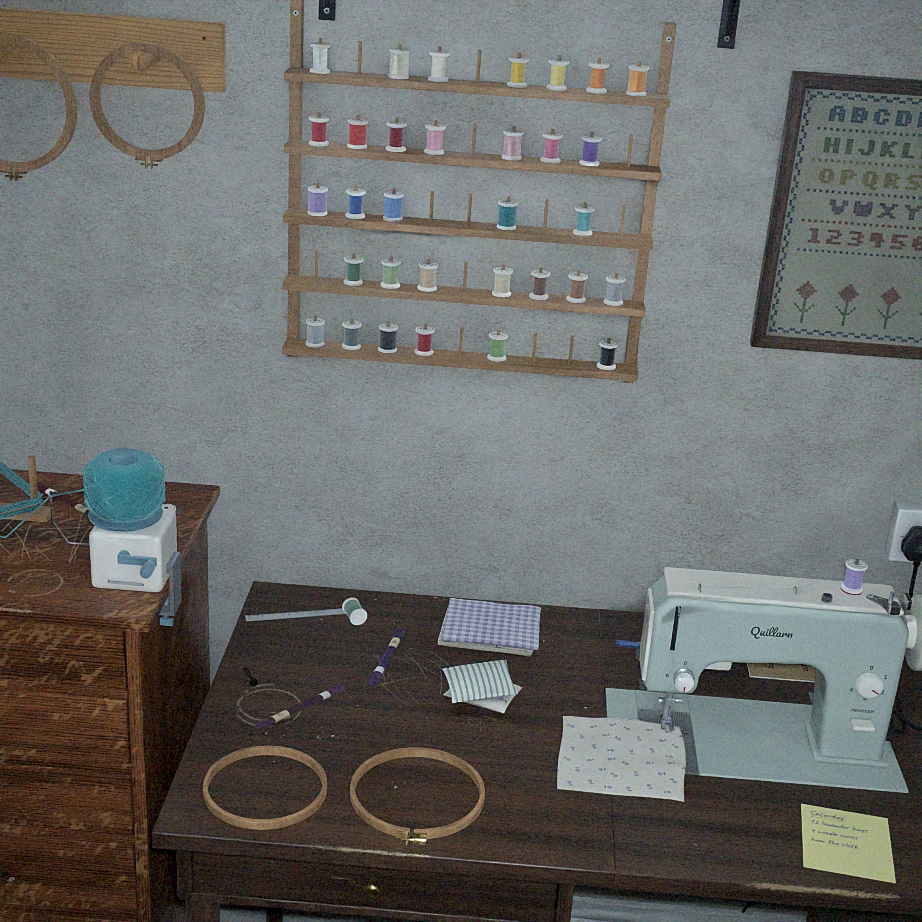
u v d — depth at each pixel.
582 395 2.023
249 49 1.850
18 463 2.121
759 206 1.896
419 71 1.849
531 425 2.047
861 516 2.076
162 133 1.902
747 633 1.739
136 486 1.726
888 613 1.712
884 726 1.784
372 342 2.008
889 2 1.780
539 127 1.870
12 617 1.732
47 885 1.931
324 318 1.998
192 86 1.811
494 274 1.957
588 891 2.393
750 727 1.868
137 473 1.730
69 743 1.830
